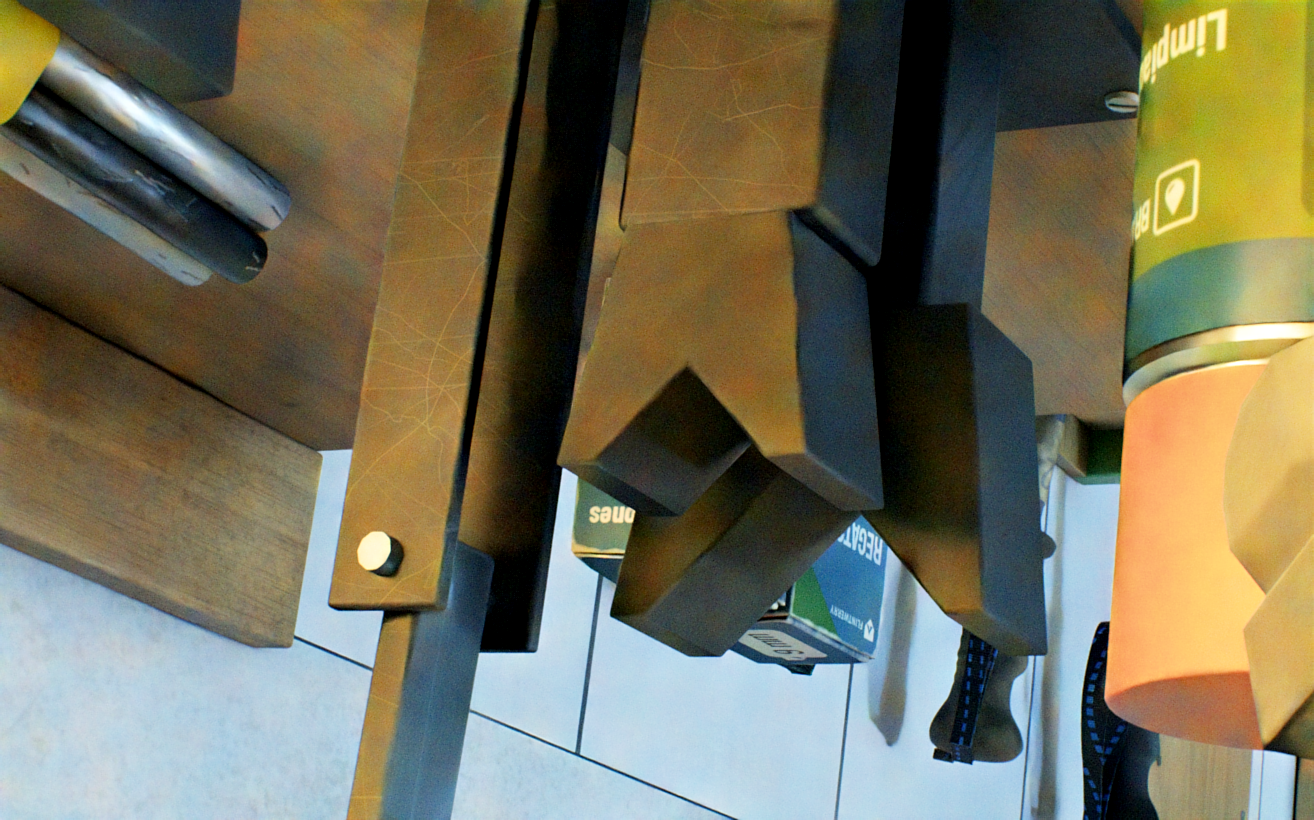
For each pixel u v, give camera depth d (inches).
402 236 17.96
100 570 29.98
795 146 16.70
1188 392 12.41
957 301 18.46
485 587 17.84
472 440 18.56
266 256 24.63
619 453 16.65
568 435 16.72
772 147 16.79
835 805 49.14
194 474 31.50
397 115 22.79
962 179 18.66
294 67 22.03
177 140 22.99
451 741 17.44
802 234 16.54
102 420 30.04
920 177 18.31
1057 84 20.01
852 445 16.51
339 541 17.33
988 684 50.43
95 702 30.80
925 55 18.64
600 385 16.72
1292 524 4.30
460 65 18.23
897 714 51.77
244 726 33.34
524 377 18.51
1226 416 12.20
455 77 18.21
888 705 51.39
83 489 29.68
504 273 18.92
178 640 32.26
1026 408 18.33
